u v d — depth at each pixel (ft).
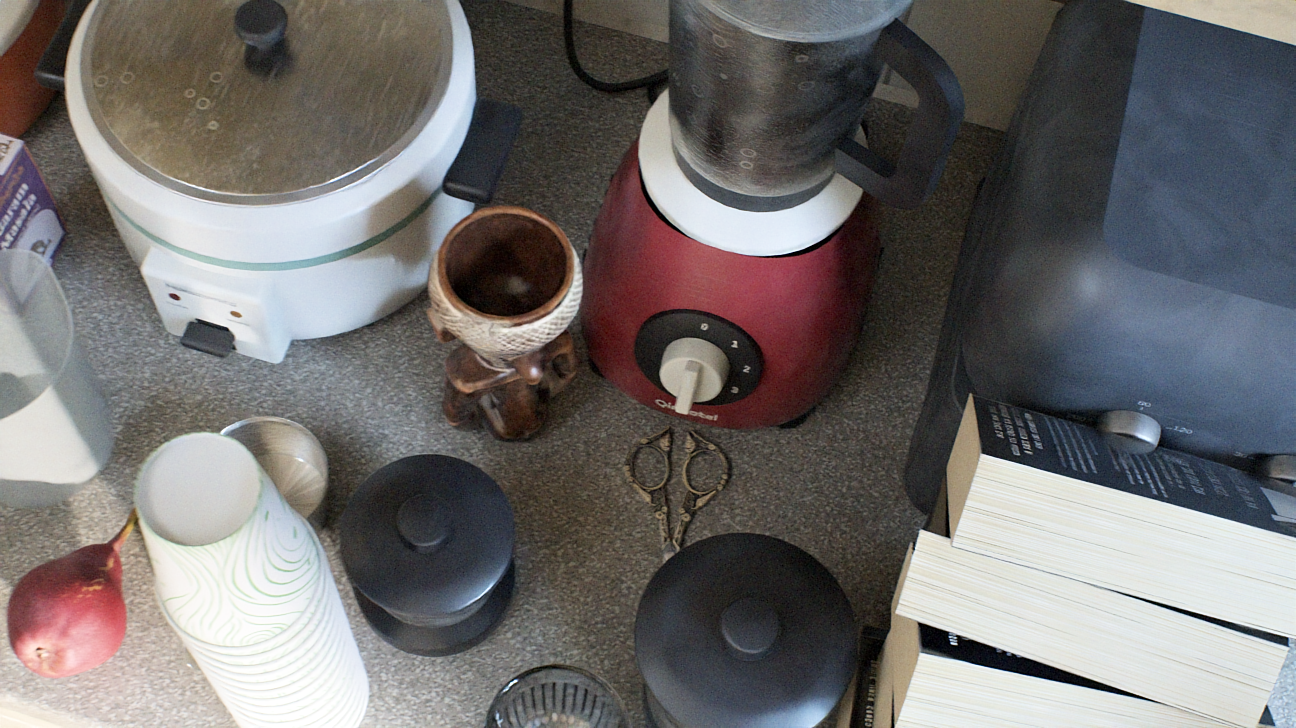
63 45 3.439
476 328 2.975
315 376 3.612
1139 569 2.482
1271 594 2.459
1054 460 2.526
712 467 3.550
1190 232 2.692
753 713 2.865
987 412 2.693
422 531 3.079
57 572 3.184
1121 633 2.544
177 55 3.248
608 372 3.511
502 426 3.474
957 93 2.613
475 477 3.200
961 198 3.870
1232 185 2.735
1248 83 2.829
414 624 3.259
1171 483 2.548
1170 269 2.660
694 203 3.121
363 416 3.574
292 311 3.438
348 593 3.399
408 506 3.101
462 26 3.373
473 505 3.163
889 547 3.484
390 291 3.506
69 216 3.766
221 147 3.170
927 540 2.604
